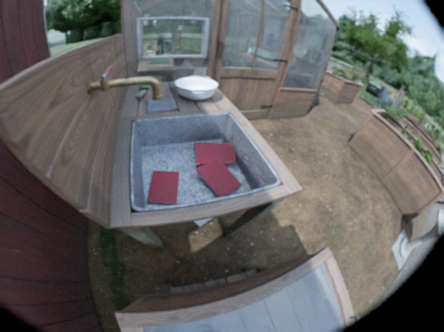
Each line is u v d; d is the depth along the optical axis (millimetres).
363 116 2789
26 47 511
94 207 295
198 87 1022
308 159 1660
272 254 842
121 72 842
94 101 410
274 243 919
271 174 529
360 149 1650
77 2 16267
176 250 911
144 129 790
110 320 325
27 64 559
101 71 475
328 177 1417
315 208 1132
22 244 316
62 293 296
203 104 896
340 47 27694
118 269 732
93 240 892
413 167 724
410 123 1439
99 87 368
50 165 187
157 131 815
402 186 843
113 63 658
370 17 6009
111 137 557
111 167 497
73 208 884
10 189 400
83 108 333
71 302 286
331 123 2367
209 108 863
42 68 169
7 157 430
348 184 1298
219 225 1088
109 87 376
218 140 941
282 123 2268
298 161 1639
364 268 426
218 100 945
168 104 872
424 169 538
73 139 272
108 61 560
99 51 440
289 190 456
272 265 541
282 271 322
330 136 2045
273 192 454
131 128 716
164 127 806
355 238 751
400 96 1583
